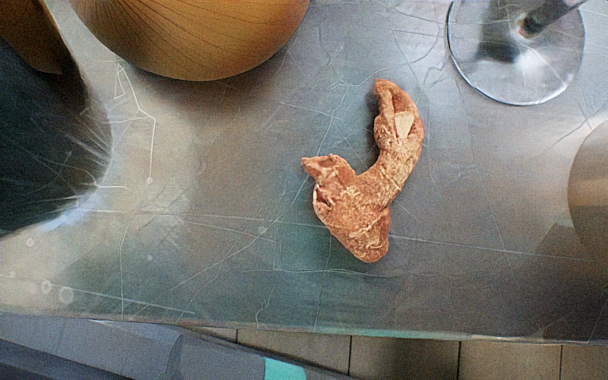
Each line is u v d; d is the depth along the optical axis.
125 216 0.218
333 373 0.952
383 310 0.227
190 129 0.223
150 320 0.217
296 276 0.224
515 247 0.235
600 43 0.245
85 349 0.877
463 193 0.234
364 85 0.232
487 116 0.237
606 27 0.246
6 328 0.866
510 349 1.106
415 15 0.236
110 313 0.215
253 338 1.053
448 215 0.232
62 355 0.873
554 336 0.234
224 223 0.222
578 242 0.238
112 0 0.160
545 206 0.237
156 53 0.173
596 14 0.246
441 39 0.237
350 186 0.214
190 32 0.165
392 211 0.230
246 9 0.164
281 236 0.224
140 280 0.217
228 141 0.224
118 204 0.218
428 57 0.236
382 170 0.217
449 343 1.094
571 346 1.121
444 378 1.088
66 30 0.220
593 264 0.238
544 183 0.238
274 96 0.227
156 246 0.219
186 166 0.222
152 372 0.886
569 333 0.235
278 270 0.223
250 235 0.223
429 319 0.229
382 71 0.233
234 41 0.170
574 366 1.119
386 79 0.233
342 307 0.225
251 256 0.222
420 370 1.084
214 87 0.225
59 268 0.214
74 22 0.221
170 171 0.221
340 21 0.232
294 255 0.224
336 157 0.216
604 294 0.238
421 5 0.237
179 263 0.219
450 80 0.236
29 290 0.212
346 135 0.230
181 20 0.162
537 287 0.235
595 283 0.238
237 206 0.223
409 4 0.236
